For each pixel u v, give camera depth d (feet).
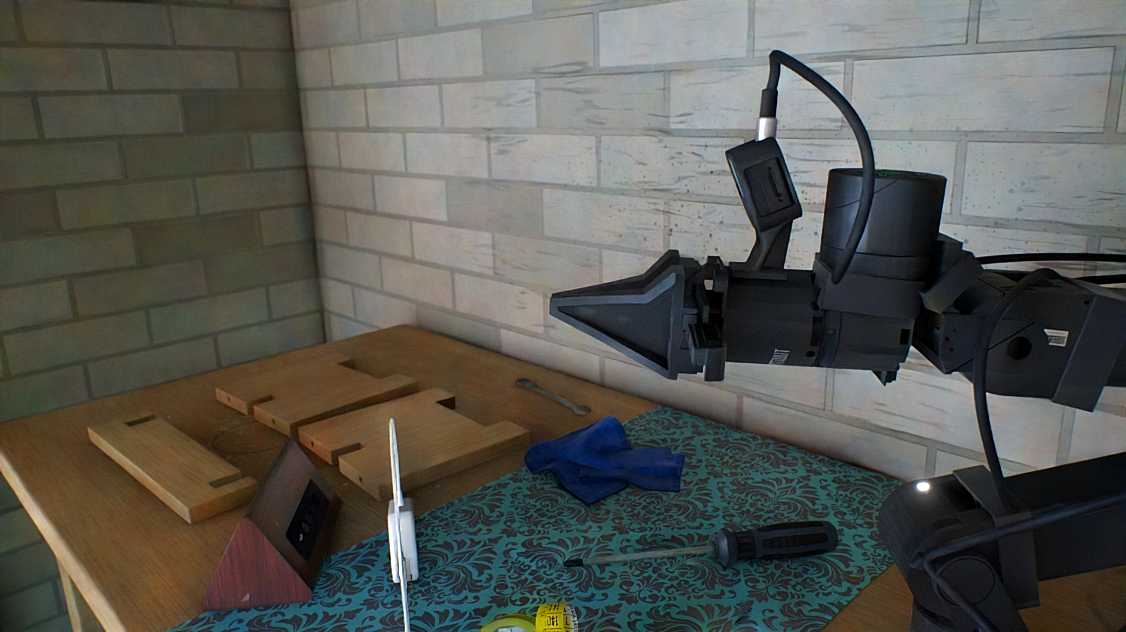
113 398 3.543
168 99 4.551
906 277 1.386
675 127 3.037
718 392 3.146
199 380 3.752
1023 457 2.367
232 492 2.523
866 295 1.389
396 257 4.656
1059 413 2.272
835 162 2.605
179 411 3.369
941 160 2.365
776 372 2.933
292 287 5.283
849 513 2.397
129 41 4.360
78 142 4.266
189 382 3.728
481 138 3.879
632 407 3.282
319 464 2.833
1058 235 2.183
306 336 5.413
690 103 2.966
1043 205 2.195
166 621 1.978
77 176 4.289
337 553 2.256
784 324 1.431
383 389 3.399
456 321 4.347
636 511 2.444
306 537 2.151
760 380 2.991
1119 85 2.015
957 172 2.339
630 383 3.486
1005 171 2.246
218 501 2.493
